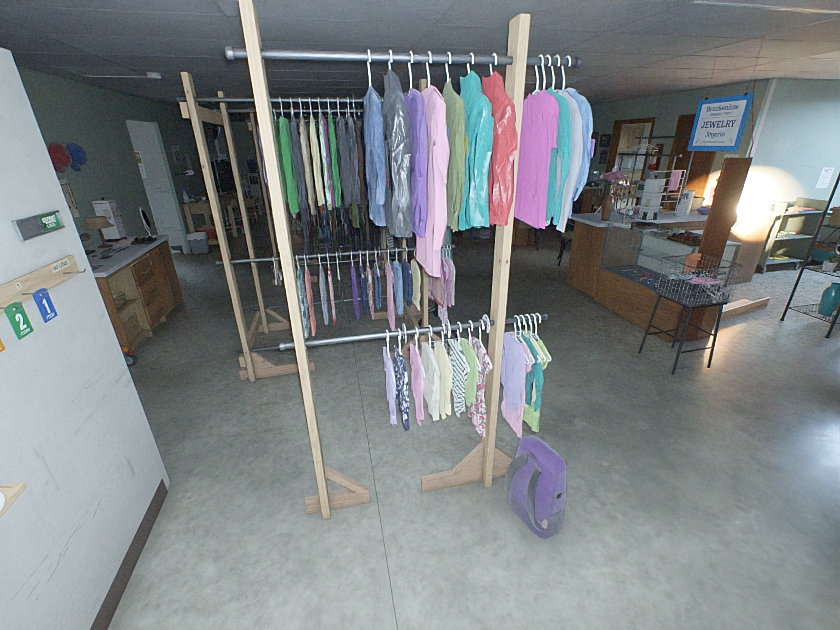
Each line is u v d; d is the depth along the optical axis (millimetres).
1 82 1351
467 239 7796
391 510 2076
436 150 1316
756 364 3351
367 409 2866
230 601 1673
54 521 1378
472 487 2205
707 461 2356
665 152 6457
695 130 3424
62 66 3479
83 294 1667
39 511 1319
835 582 1707
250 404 2943
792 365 3328
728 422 2675
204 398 3022
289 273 1488
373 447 2507
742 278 5187
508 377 2002
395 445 2521
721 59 3665
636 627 1561
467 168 1451
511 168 1386
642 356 3504
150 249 4178
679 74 4489
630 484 2208
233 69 3758
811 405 2830
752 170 5342
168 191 6625
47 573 1324
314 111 3377
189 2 1989
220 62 3427
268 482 2260
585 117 1368
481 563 1808
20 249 1356
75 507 1487
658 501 2102
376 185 1333
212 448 2521
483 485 2217
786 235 5461
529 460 1876
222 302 4866
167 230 7122
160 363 3520
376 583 1733
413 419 2755
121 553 1738
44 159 1519
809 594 1664
